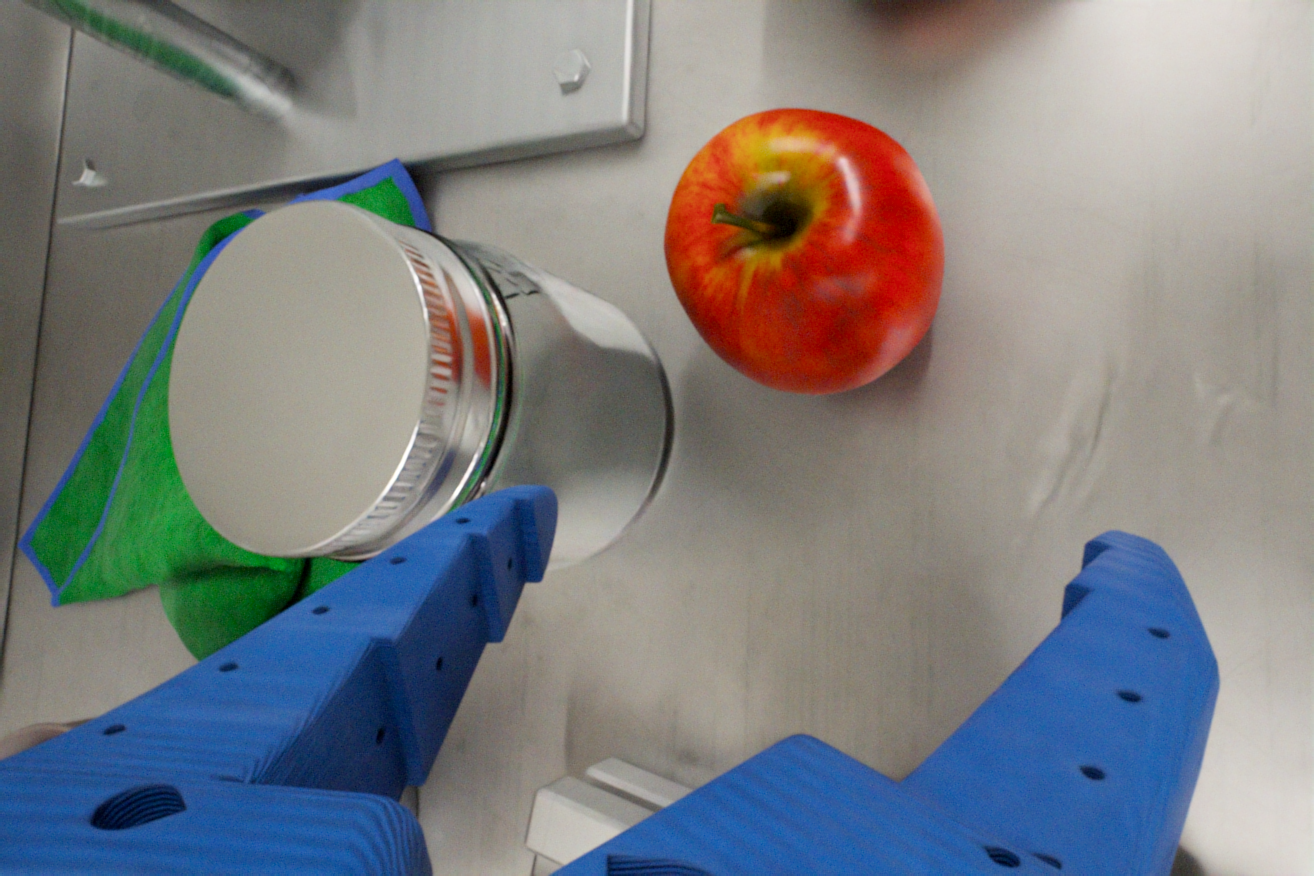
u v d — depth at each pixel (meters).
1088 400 0.226
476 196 0.315
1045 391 0.230
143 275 0.388
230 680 0.077
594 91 0.285
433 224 0.322
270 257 0.193
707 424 0.269
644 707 0.267
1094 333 0.227
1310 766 0.199
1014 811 0.059
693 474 0.269
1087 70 0.235
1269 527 0.207
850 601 0.245
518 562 0.110
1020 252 0.237
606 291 0.289
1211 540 0.211
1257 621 0.206
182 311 0.346
